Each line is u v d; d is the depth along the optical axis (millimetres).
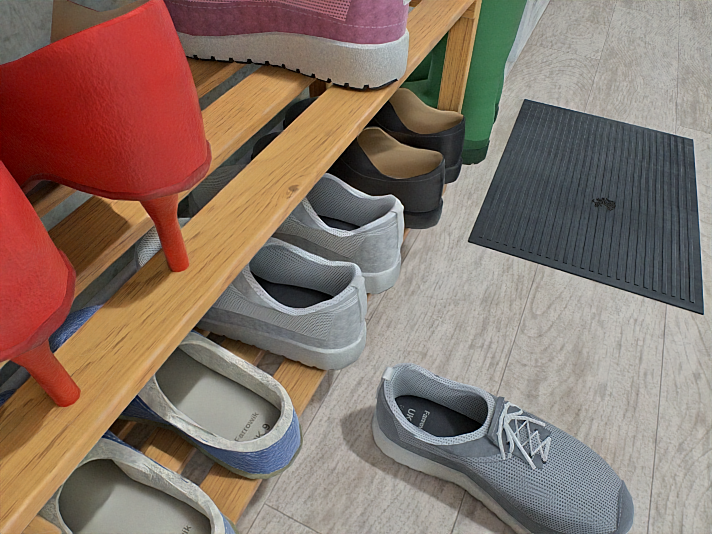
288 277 554
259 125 395
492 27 735
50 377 206
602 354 663
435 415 556
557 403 614
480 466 472
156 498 431
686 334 686
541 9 1210
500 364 651
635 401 616
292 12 400
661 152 977
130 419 490
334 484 546
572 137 1005
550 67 1221
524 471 462
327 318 472
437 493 540
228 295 497
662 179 917
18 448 211
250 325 529
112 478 443
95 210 315
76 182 212
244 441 421
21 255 145
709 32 1406
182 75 190
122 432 490
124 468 424
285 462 452
